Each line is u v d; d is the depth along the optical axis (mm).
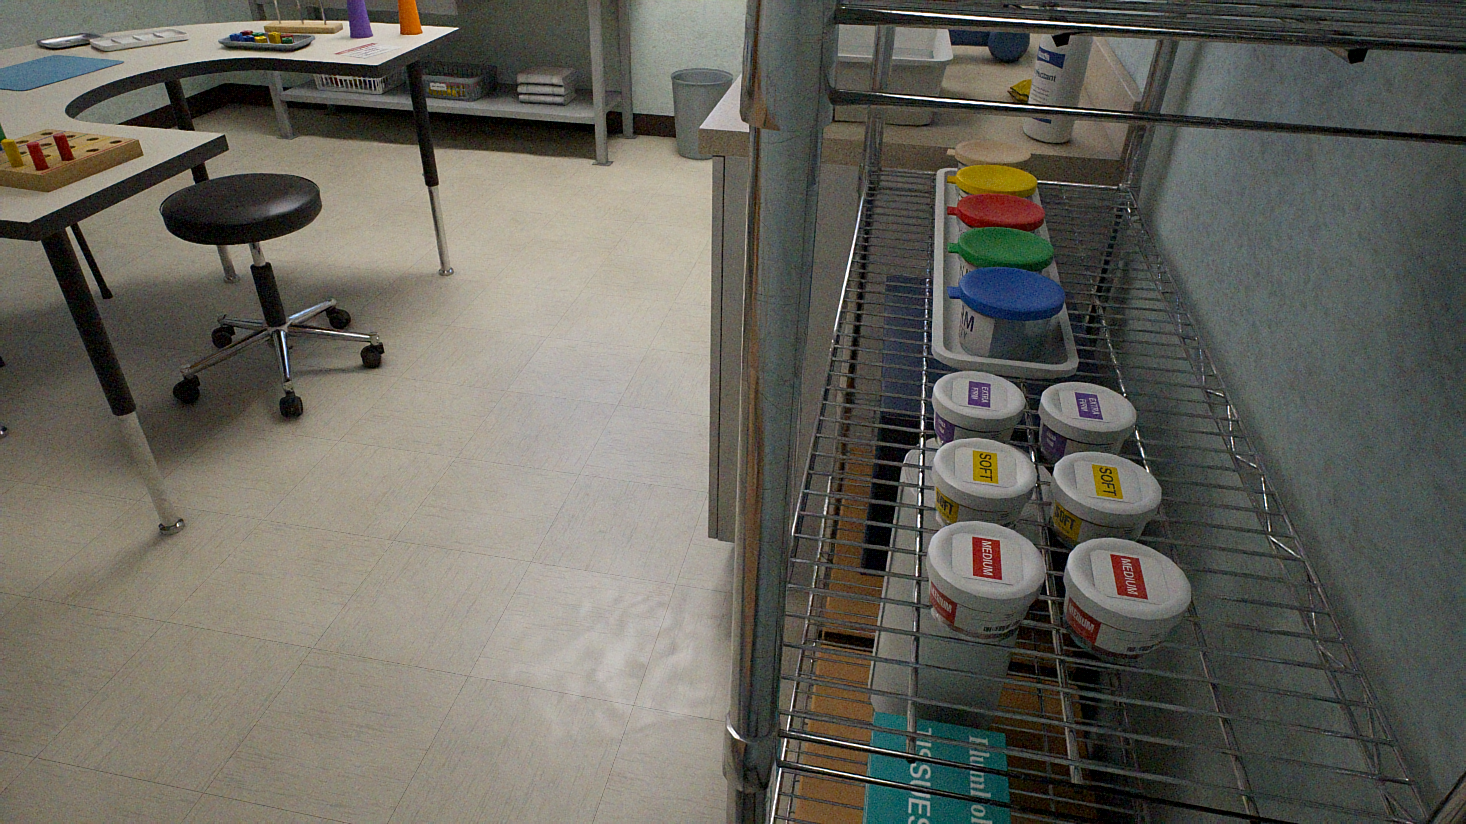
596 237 3314
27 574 1843
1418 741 508
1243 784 464
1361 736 485
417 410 2360
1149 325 1114
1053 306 759
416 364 2551
